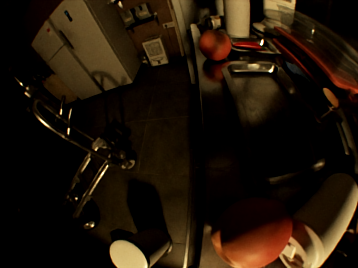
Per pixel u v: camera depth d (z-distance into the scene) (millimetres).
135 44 1758
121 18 1286
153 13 1260
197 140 1119
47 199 697
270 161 136
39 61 1556
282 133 147
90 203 1047
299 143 129
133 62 1761
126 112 1551
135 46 1795
